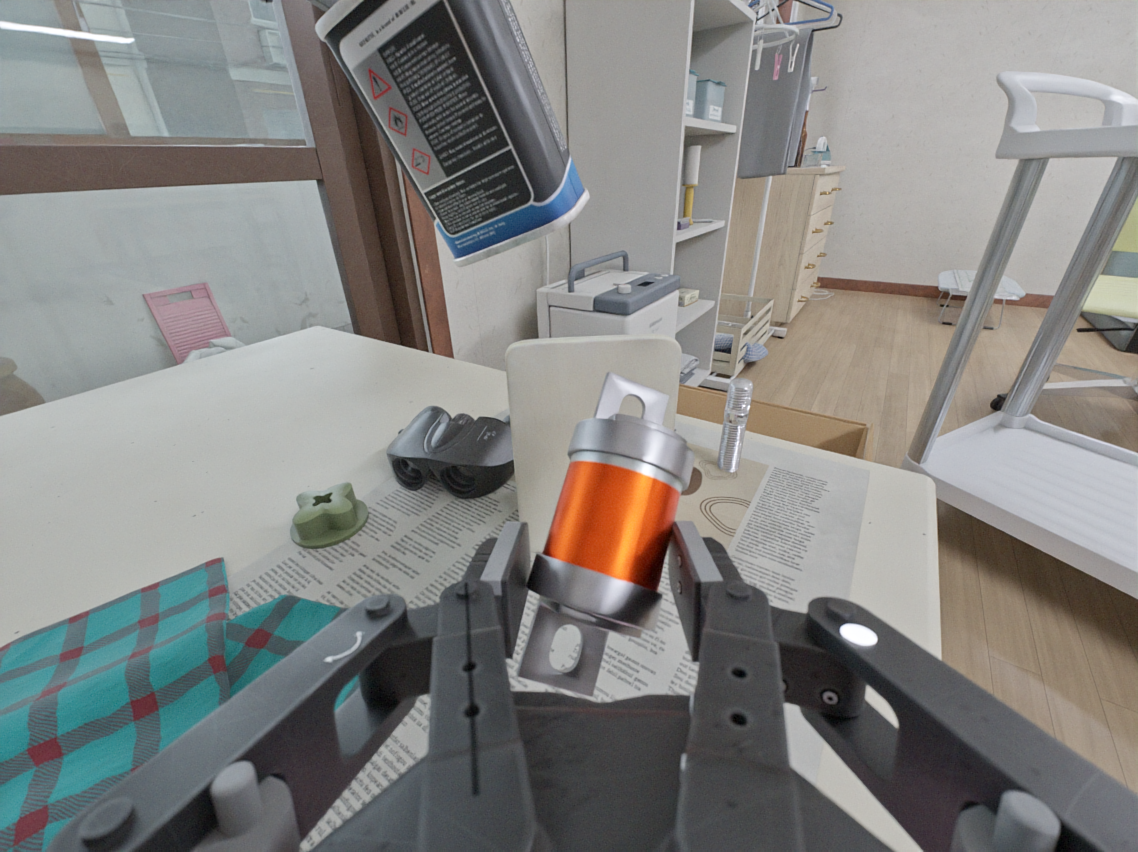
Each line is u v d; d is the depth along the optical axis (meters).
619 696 0.198
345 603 0.247
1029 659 0.841
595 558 0.123
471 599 0.101
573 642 0.222
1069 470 1.073
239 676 0.209
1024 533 0.909
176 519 0.315
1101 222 1.017
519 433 0.234
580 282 1.164
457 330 1.100
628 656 0.214
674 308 1.204
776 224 2.323
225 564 0.276
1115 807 0.053
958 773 0.064
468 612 0.096
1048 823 0.052
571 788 0.060
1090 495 0.995
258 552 0.284
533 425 0.232
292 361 0.588
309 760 0.077
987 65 2.501
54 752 0.177
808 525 0.287
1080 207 2.520
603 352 0.215
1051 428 1.207
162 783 0.061
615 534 0.124
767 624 0.089
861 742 0.084
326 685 0.079
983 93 2.552
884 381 1.928
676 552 0.130
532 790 0.060
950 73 2.592
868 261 3.173
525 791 0.051
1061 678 0.807
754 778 0.051
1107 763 0.689
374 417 0.441
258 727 0.070
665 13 1.004
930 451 1.060
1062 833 0.052
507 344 1.265
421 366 0.555
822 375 2.005
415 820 0.057
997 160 2.628
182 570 0.273
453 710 0.066
